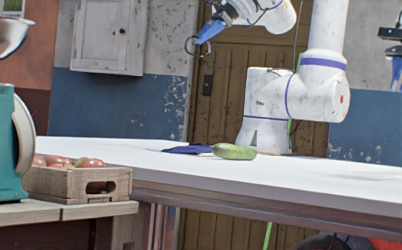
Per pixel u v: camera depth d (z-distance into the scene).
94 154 2.327
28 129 1.721
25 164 1.737
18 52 5.991
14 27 1.624
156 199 2.026
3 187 1.691
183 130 5.361
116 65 5.395
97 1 5.487
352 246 4.822
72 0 5.785
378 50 4.784
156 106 5.450
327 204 1.797
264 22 2.794
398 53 2.246
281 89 3.116
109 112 5.616
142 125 5.495
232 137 5.276
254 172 2.194
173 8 5.412
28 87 5.940
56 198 1.803
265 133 3.143
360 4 4.840
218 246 5.299
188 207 1.981
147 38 5.495
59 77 5.815
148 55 5.488
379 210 1.739
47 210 1.714
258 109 3.155
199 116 5.387
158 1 5.464
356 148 4.828
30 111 5.926
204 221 5.350
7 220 1.618
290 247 5.076
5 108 1.676
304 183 1.982
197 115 5.394
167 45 5.424
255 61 5.217
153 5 5.480
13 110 1.700
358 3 4.846
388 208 1.730
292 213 1.860
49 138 2.926
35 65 5.917
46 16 5.884
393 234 1.733
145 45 5.499
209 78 5.342
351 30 4.860
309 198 1.818
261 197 1.876
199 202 1.968
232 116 5.280
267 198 1.868
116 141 3.137
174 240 5.380
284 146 3.157
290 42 5.107
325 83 3.052
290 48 5.112
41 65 5.892
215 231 5.312
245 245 5.205
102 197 1.891
